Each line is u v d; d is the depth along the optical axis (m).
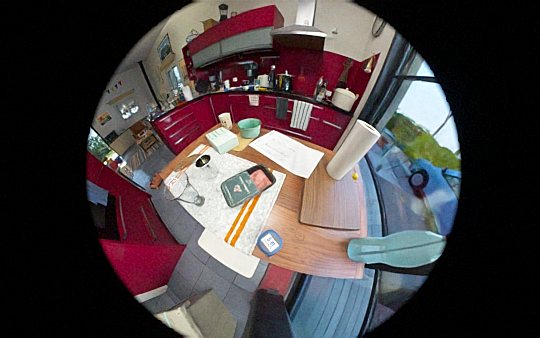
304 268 0.179
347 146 0.243
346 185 0.327
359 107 0.623
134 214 0.306
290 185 0.345
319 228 0.252
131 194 0.406
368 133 0.169
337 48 0.491
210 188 0.307
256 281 0.537
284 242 0.228
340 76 0.766
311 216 0.255
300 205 0.292
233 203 0.258
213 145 0.406
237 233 0.230
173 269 0.403
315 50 0.622
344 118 0.816
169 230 0.659
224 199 0.289
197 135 1.378
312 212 0.262
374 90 0.371
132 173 0.921
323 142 1.175
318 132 1.101
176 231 0.681
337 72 0.743
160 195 0.889
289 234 0.242
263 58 0.903
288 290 0.482
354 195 0.299
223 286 0.457
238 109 1.265
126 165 1.073
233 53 0.700
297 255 0.204
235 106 1.236
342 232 0.239
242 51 0.672
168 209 0.807
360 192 0.335
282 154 0.441
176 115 0.862
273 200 0.302
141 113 1.751
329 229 0.249
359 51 0.388
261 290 0.460
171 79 1.499
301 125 1.086
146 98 1.646
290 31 0.354
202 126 1.401
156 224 0.496
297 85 1.125
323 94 0.945
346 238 0.225
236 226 0.242
